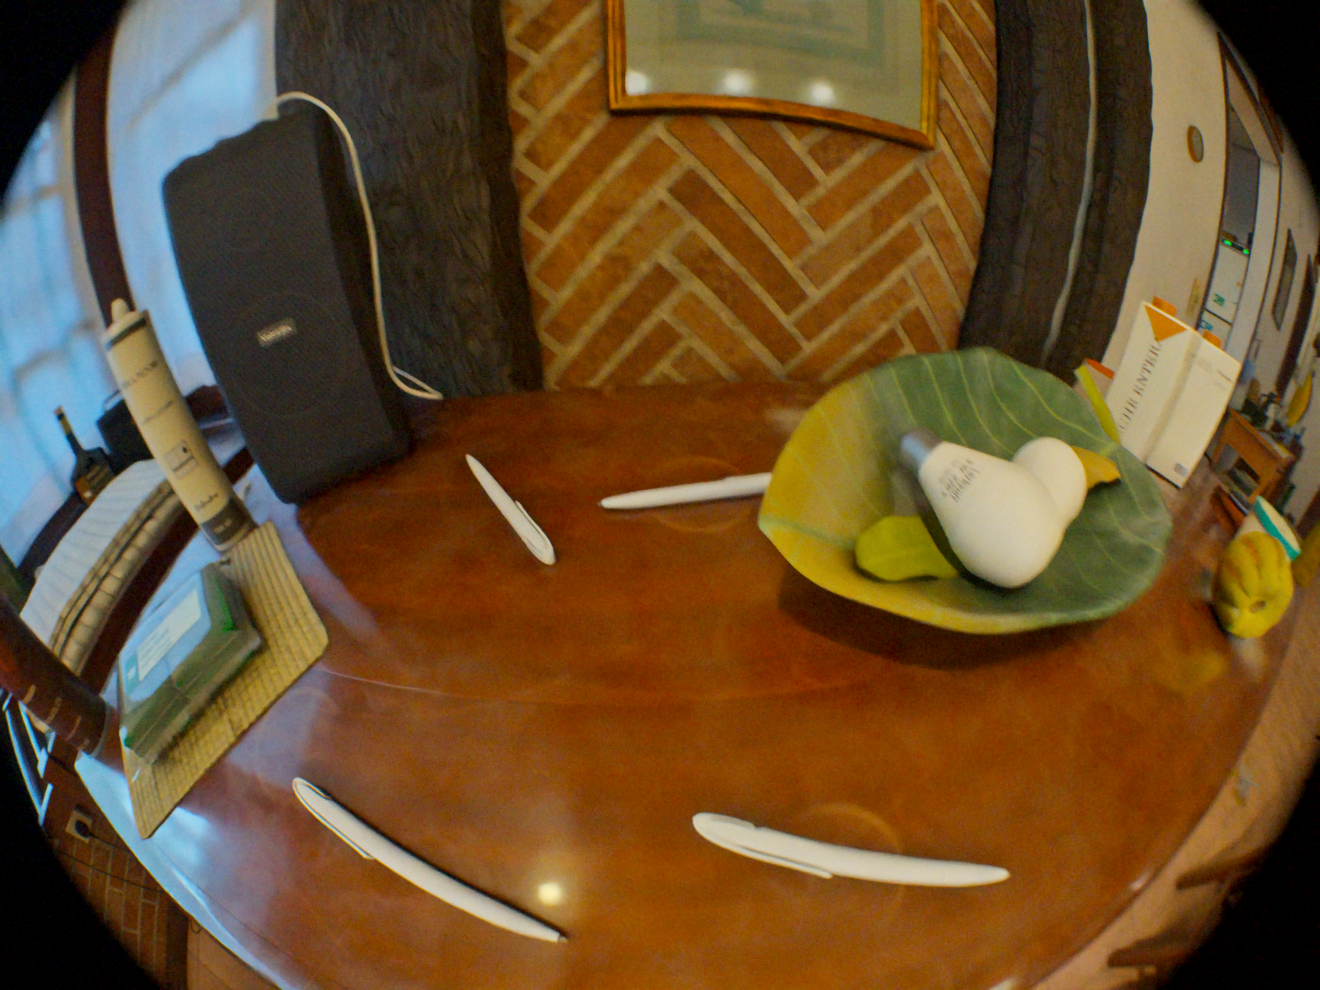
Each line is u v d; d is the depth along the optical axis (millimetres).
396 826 107
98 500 239
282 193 148
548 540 229
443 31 214
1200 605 127
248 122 267
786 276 524
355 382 250
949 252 481
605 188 443
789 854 100
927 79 304
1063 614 109
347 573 215
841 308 552
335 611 191
